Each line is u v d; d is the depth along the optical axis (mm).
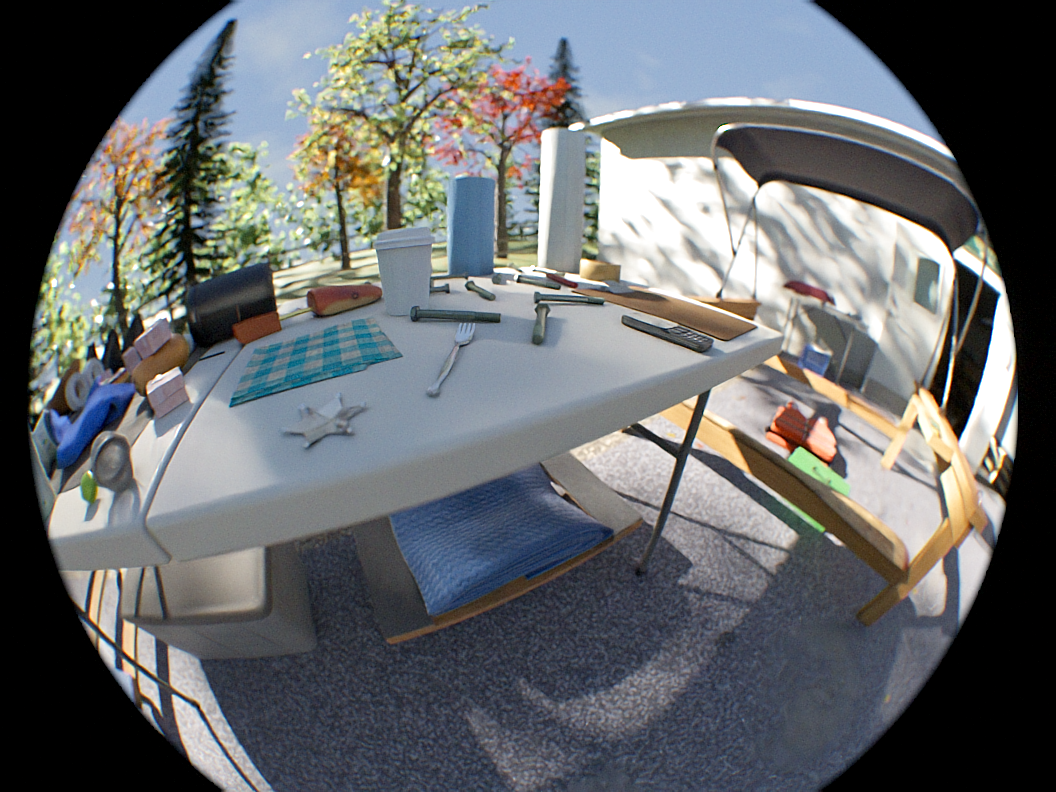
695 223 3546
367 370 259
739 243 1429
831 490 620
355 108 3536
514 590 669
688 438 584
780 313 2895
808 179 983
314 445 165
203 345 345
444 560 640
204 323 318
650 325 361
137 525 71
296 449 160
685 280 4041
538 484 942
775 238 2610
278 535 137
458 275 696
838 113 812
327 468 149
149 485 99
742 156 1006
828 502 587
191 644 258
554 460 1075
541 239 850
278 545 564
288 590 509
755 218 1444
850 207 1532
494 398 221
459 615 599
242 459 144
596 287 661
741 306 1658
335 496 150
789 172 1042
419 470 173
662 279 4400
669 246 4078
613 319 422
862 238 1562
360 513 164
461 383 240
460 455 184
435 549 682
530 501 842
